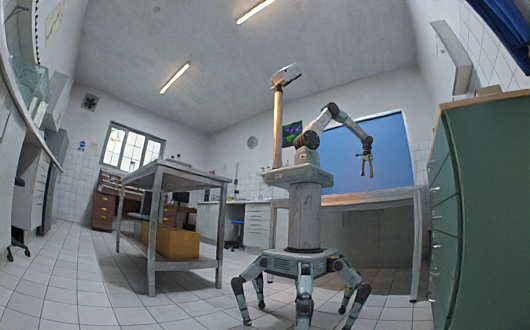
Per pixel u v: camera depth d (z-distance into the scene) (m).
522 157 0.243
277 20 2.229
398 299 0.953
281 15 2.145
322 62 2.937
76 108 2.989
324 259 0.828
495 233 0.285
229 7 2.029
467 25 0.524
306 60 2.936
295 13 2.095
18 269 0.375
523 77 0.223
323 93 3.642
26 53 0.573
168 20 2.122
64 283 0.614
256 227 3.138
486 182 0.345
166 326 0.660
